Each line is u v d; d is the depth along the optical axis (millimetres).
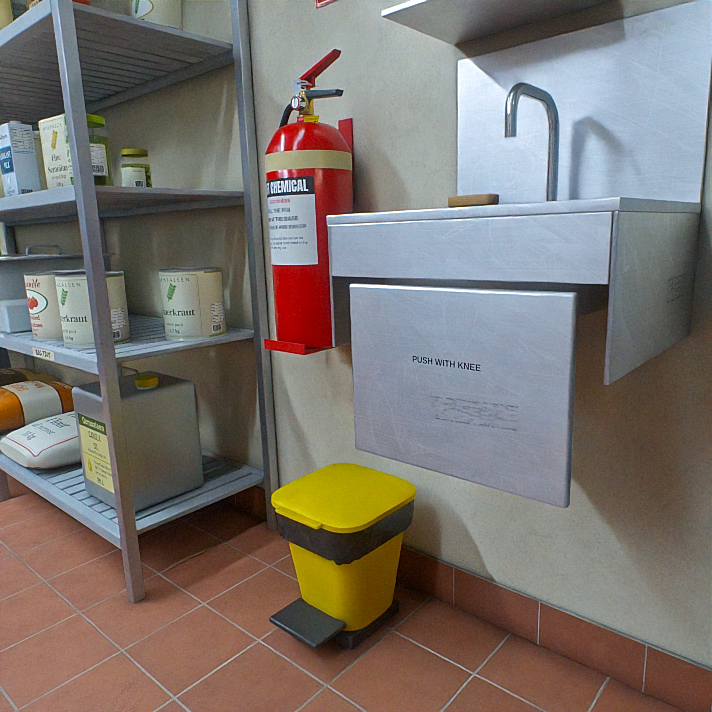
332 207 1162
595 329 1005
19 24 1220
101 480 1499
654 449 976
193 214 1721
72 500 1555
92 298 1223
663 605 1013
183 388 1524
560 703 1039
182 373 1920
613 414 1011
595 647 1101
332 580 1160
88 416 1483
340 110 1288
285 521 1191
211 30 1523
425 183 1178
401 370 823
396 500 1178
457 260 734
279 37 1370
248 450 1750
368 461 1425
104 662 1178
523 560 1184
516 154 1034
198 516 1785
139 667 1161
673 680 1014
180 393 1518
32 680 1136
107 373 1254
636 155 908
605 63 914
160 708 1057
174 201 1612
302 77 1169
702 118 843
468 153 1095
